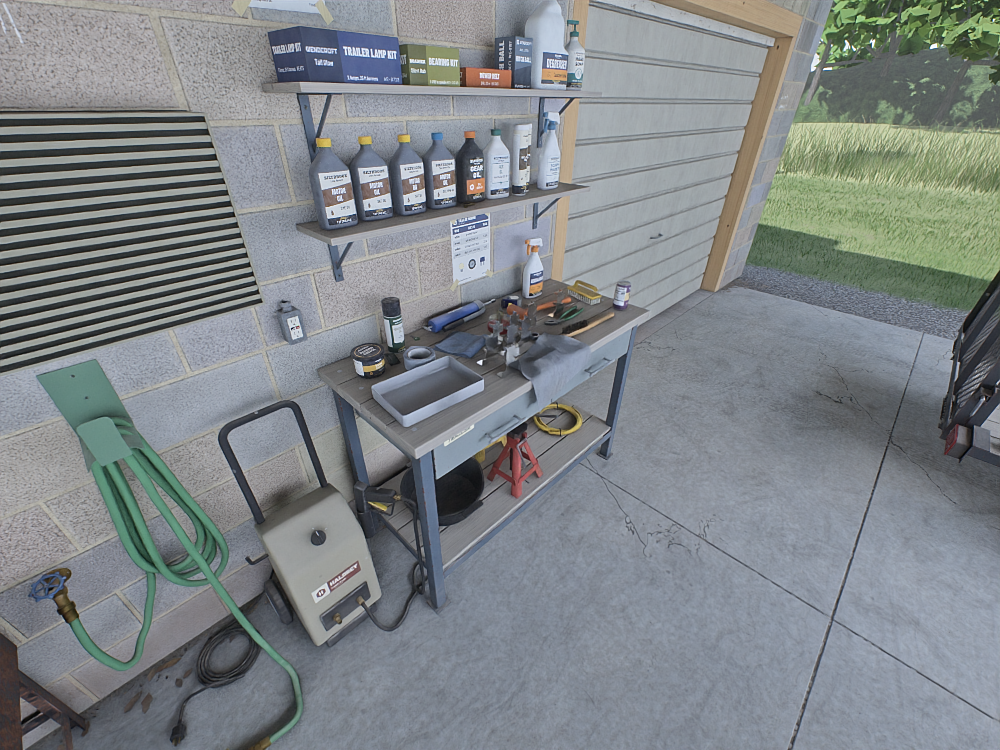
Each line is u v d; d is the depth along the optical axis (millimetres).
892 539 1935
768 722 1360
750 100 3559
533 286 1986
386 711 1378
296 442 1543
